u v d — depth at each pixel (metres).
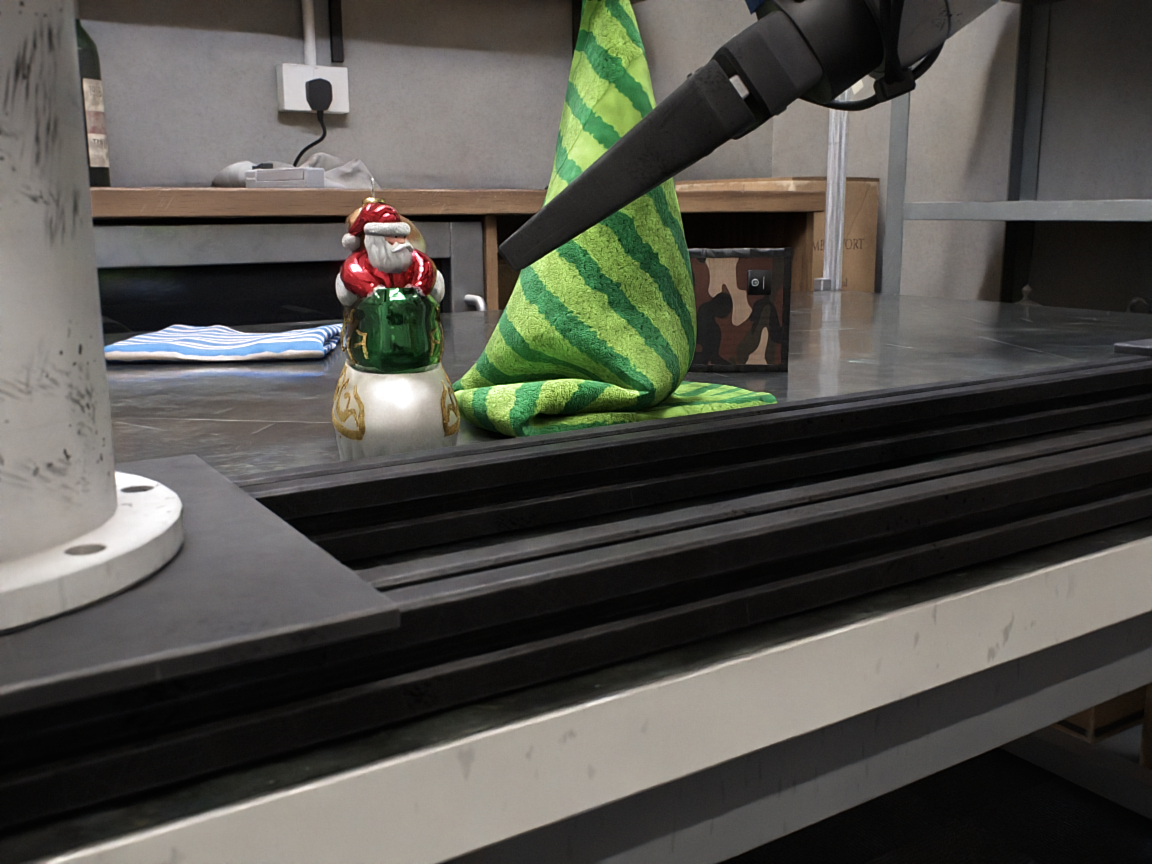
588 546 0.302
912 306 1.344
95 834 0.214
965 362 0.857
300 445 0.569
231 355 0.877
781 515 0.325
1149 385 0.639
